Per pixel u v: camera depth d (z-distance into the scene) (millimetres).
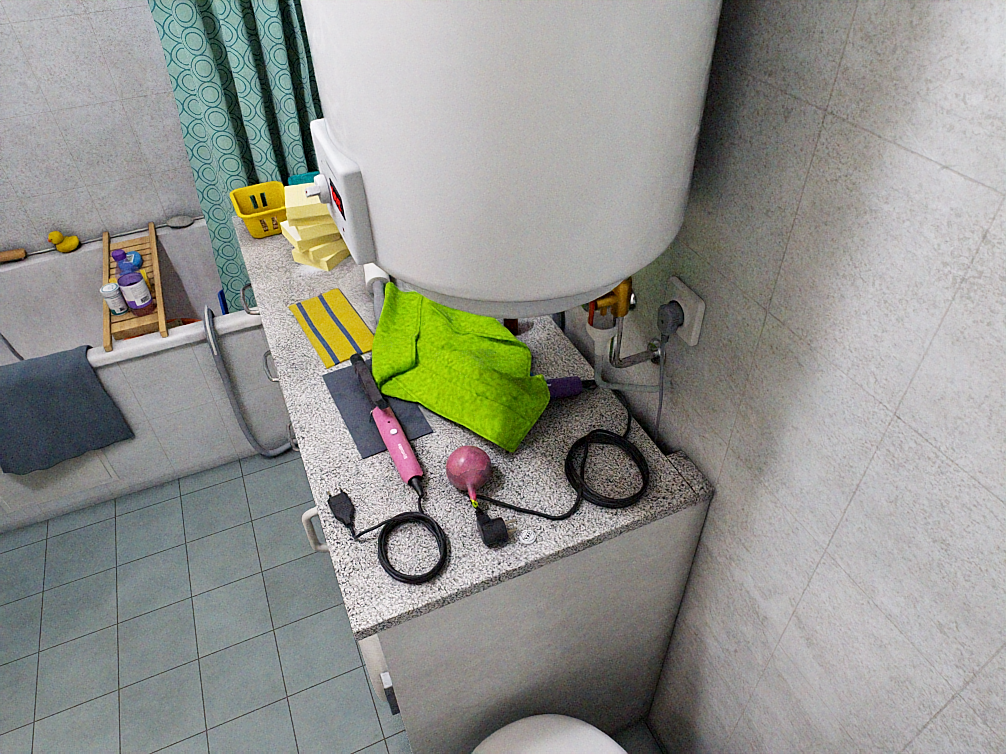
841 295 743
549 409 1237
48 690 1793
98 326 2508
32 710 1756
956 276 614
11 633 1915
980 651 708
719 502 1098
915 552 751
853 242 708
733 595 1141
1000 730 714
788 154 755
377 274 1480
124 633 1906
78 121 2165
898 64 607
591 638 1266
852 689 921
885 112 632
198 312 2628
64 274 2367
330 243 1573
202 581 2020
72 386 1927
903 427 717
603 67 593
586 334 1383
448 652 1078
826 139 702
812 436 850
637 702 1596
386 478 1129
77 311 2452
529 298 745
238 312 2059
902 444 725
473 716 1269
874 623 844
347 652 1847
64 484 2144
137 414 2100
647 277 1103
